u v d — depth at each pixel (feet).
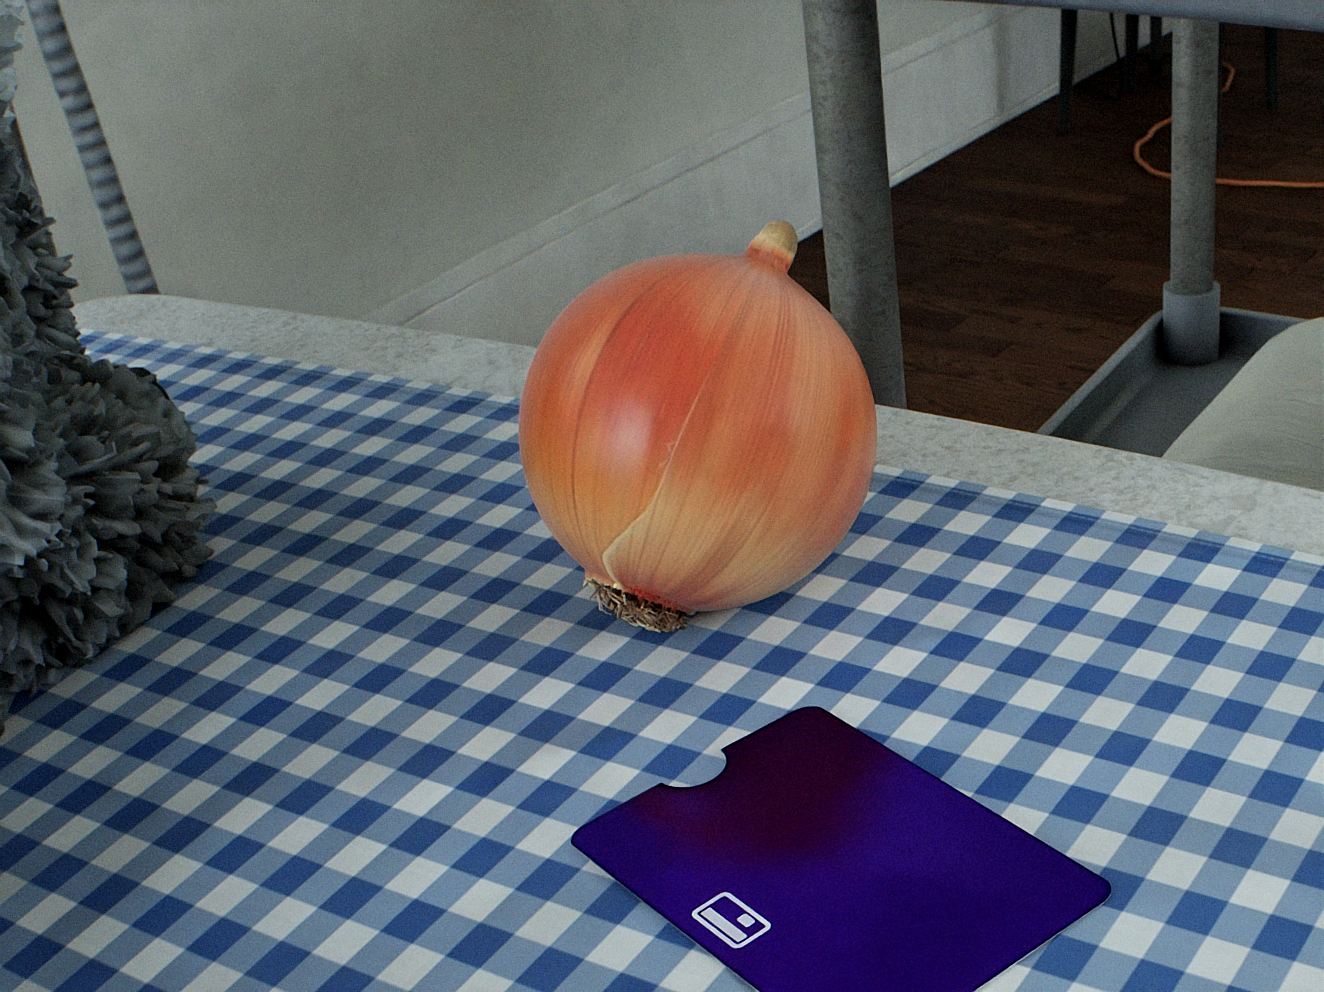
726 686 1.242
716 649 1.279
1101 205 9.079
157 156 5.216
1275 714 1.212
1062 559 1.374
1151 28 10.935
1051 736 1.193
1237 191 9.259
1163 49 11.651
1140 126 10.203
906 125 9.314
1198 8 1.752
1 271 1.159
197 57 5.224
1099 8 1.792
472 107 6.453
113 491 1.235
